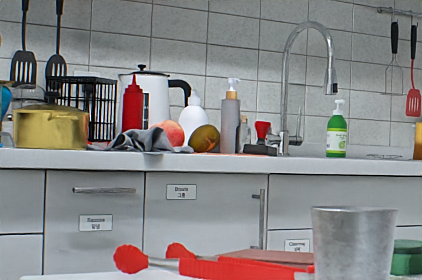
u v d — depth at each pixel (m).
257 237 2.614
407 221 2.989
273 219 2.649
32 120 2.309
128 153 2.308
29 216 2.183
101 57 2.935
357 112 3.634
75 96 2.869
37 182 2.196
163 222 2.420
